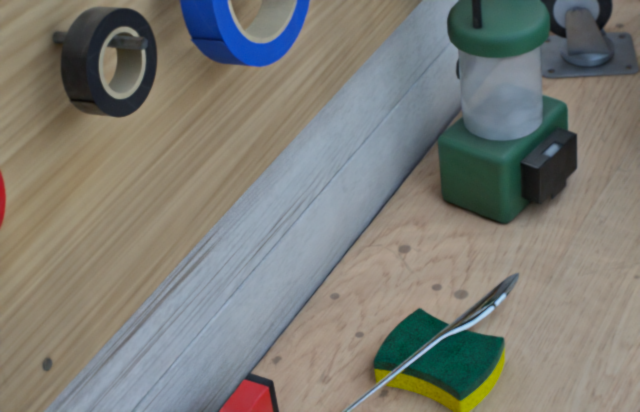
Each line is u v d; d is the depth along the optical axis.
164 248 0.962
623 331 1.134
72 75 0.774
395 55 1.260
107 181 0.887
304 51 1.068
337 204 1.226
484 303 1.136
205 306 1.071
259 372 1.148
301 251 1.188
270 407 1.071
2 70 0.775
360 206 1.267
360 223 1.276
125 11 0.789
